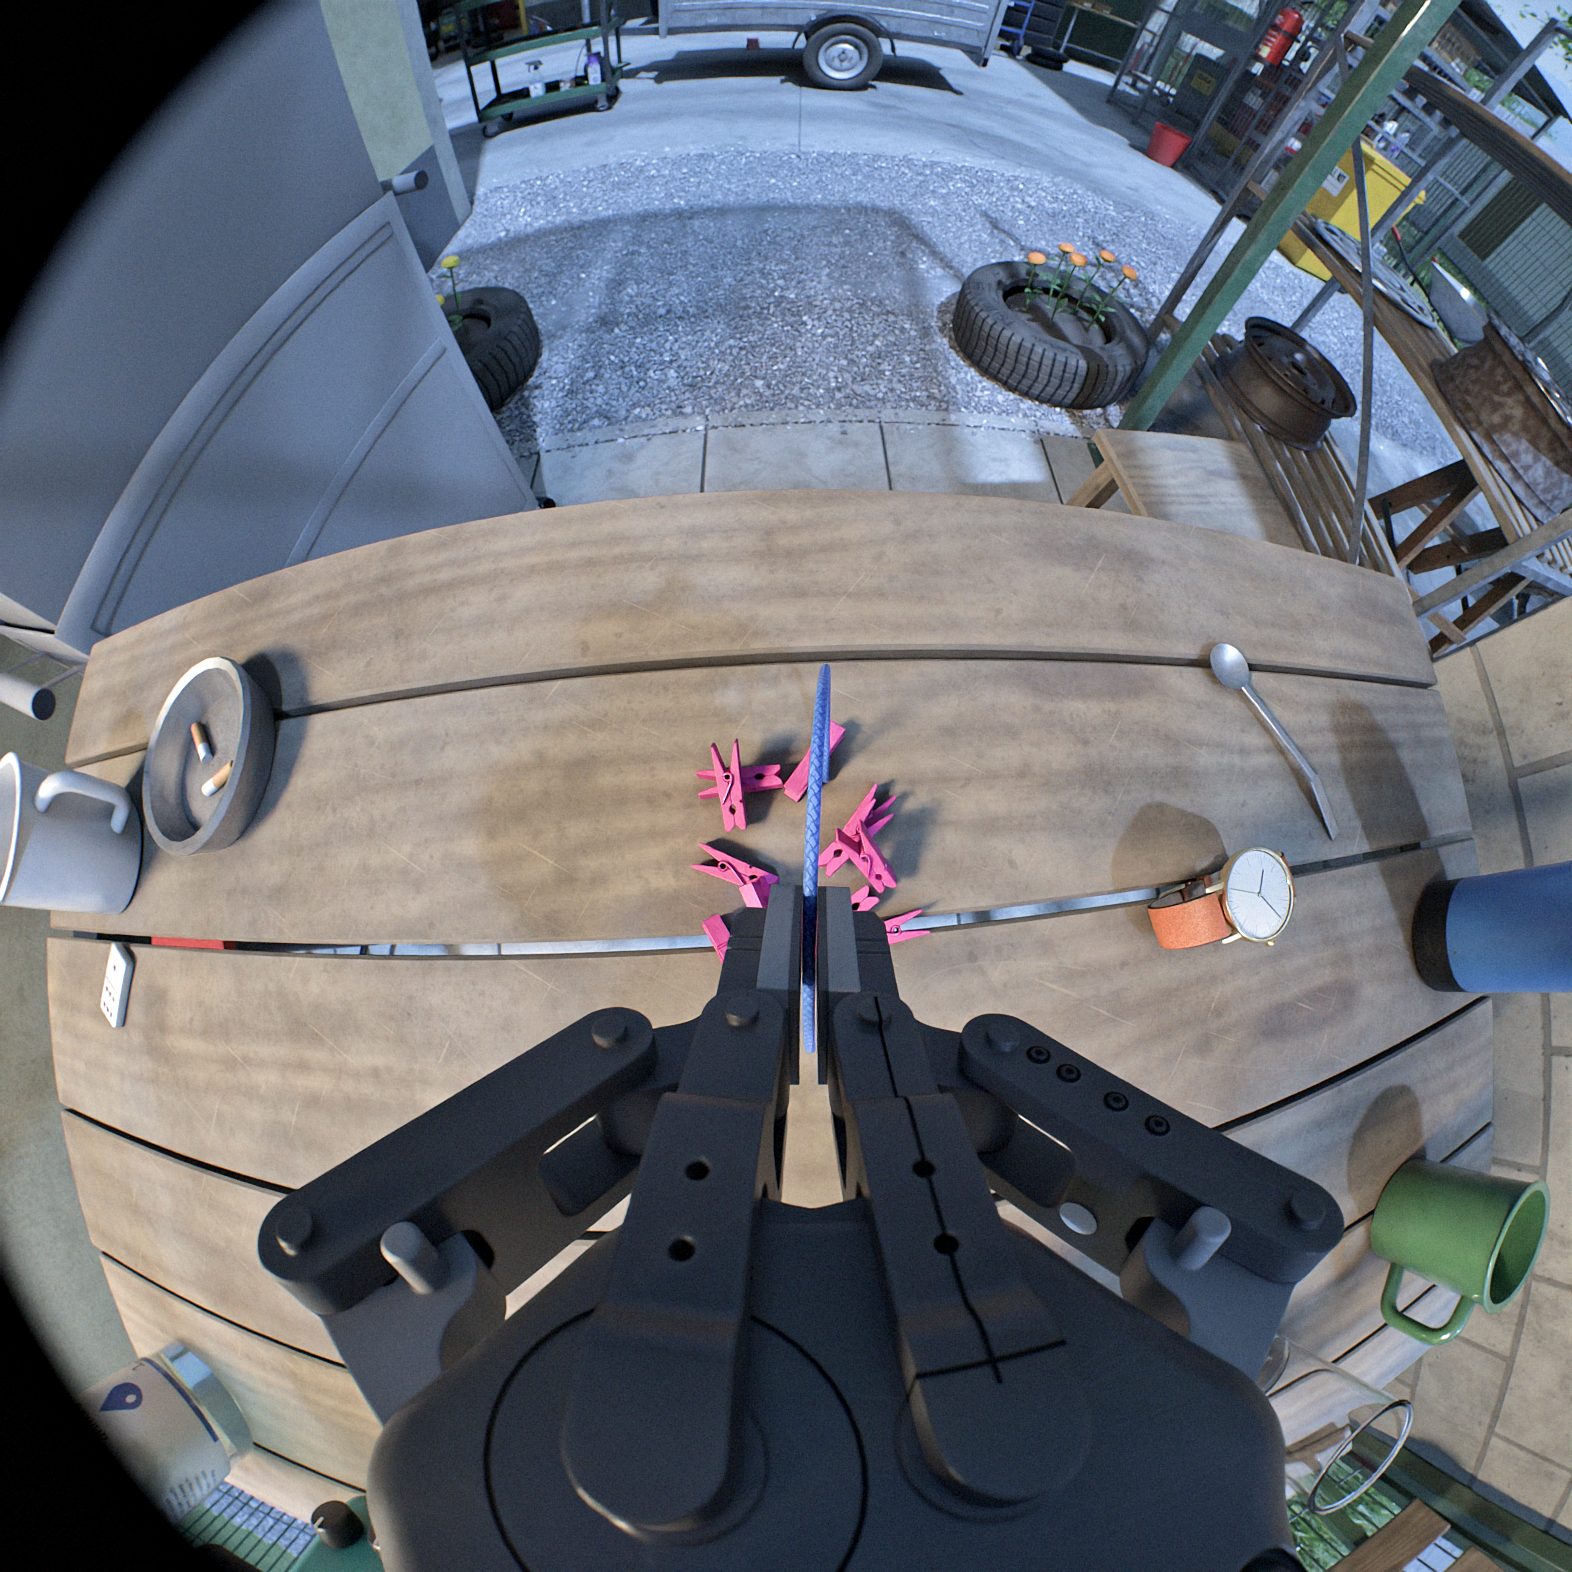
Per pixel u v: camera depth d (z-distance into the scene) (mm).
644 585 238
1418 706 348
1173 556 312
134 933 122
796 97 1677
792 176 1419
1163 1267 52
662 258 1183
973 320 1163
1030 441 1268
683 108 1491
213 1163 115
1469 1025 303
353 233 234
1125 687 283
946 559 275
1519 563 612
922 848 243
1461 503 1052
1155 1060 245
